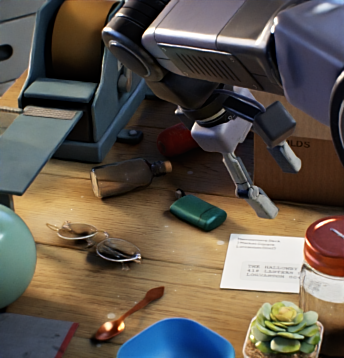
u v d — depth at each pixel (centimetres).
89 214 128.4
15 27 214.5
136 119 148.8
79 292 115.1
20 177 121.2
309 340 94.9
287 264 117.7
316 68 58.1
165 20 71.9
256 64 63.1
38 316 111.7
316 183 126.7
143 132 145.5
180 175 135.4
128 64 77.8
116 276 117.4
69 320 111.0
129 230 125.1
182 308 112.1
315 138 123.5
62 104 136.5
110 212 128.6
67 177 136.0
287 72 60.2
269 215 89.8
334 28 58.5
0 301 108.0
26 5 213.4
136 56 75.8
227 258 119.2
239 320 110.0
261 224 125.2
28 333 108.9
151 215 127.7
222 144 83.2
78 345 107.4
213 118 82.5
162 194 131.7
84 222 126.9
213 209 124.9
